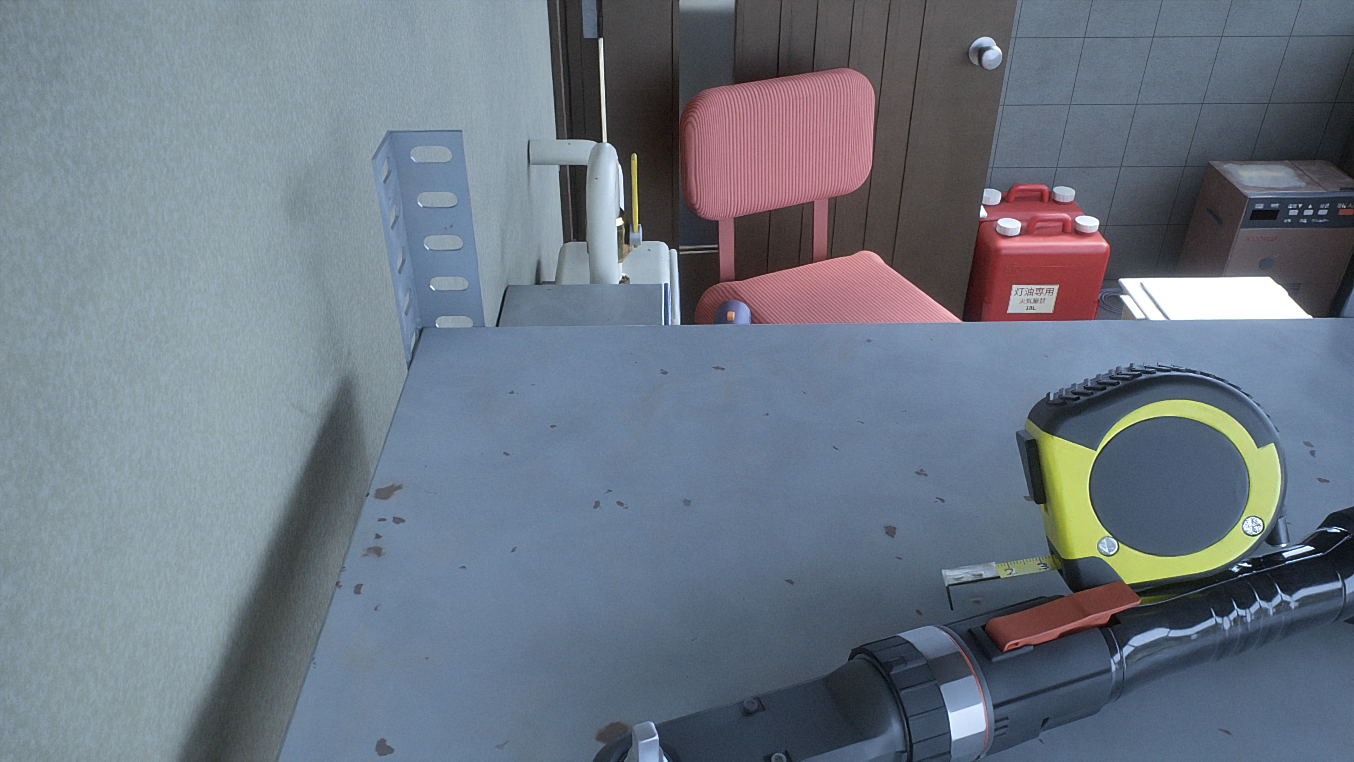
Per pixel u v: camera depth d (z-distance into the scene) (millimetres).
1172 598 306
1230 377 454
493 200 917
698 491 392
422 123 643
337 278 469
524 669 323
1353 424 426
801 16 2362
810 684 285
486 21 890
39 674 242
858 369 459
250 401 368
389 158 436
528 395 443
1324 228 3004
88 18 266
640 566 359
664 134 2482
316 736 303
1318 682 318
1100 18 3033
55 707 248
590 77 2434
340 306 473
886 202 2643
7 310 231
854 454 410
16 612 233
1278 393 444
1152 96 3165
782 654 327
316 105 443
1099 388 315
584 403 438
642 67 2388
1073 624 287
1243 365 461
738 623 338
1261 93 3166
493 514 381
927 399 440
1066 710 287
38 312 243
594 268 1008
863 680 278
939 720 271
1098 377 331
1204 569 308
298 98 421
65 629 252
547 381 451
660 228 2617
